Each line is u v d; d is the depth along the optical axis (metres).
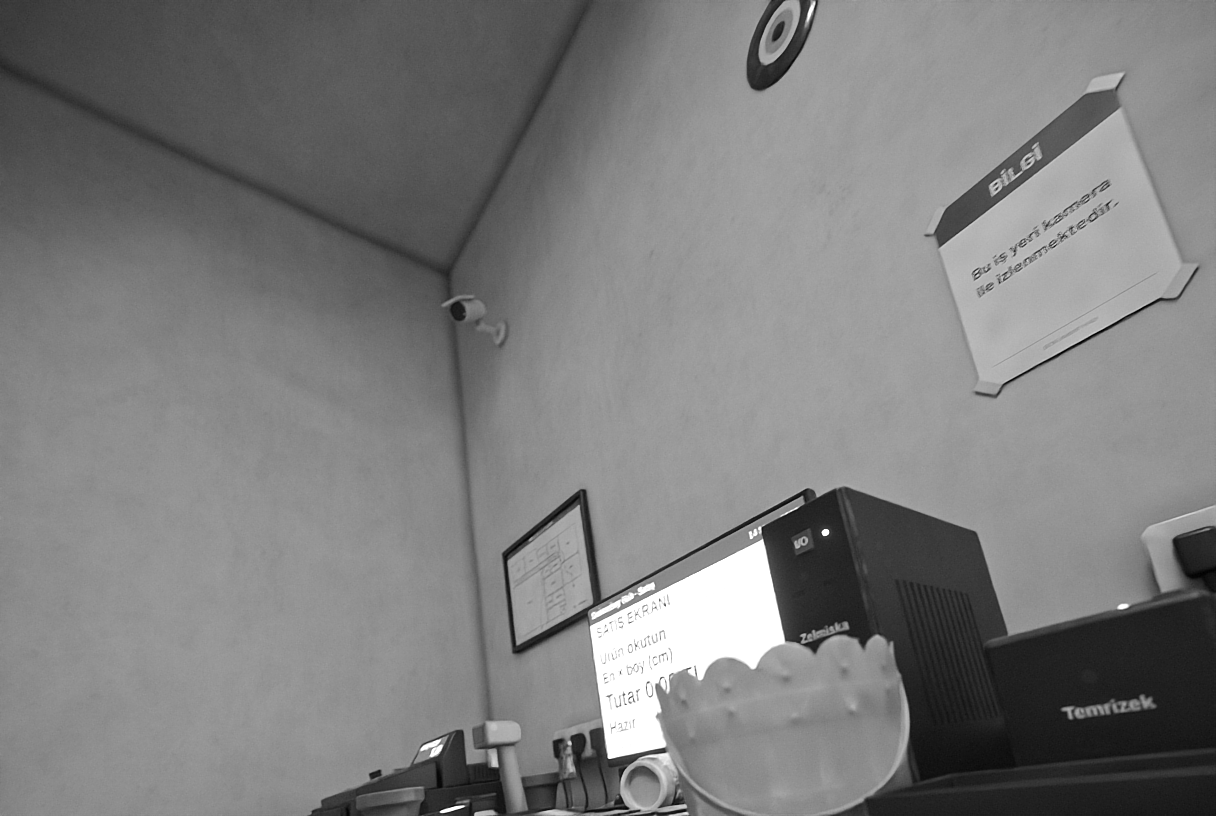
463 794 1.421
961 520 0.864
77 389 1.535
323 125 1.840
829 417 1.036
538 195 1.846
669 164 1.380
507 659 1.901
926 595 0.606
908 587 0.586
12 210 1.564
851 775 0.396
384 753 1.747
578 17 1.682
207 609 1.572
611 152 1.557
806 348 1.076
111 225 1.690
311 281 2.011
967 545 0.716
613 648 1.143
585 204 1.643
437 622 1.960
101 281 1.636
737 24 1.234
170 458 1.615
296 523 1.769
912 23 0.952
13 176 1.587
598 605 1.185
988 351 0.841
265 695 1.600
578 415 1.635
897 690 0.443
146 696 1.447
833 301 1.037
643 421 1.421
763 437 1.145
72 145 1.690
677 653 1.008
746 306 1.188
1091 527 0.747
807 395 1.071
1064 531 0.768
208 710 1.514
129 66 1.664
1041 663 0.465
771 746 0.402
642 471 1.418
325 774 1.637
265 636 1.638
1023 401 0.809
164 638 1.499
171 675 1.487
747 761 0.408
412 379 2.151
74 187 1.663
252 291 1.879
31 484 1.429
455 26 1.663
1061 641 0.456
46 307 1.546
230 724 1.534
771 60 1.150
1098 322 0.748
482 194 2.103
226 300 1.822
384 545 1.918
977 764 0.575
